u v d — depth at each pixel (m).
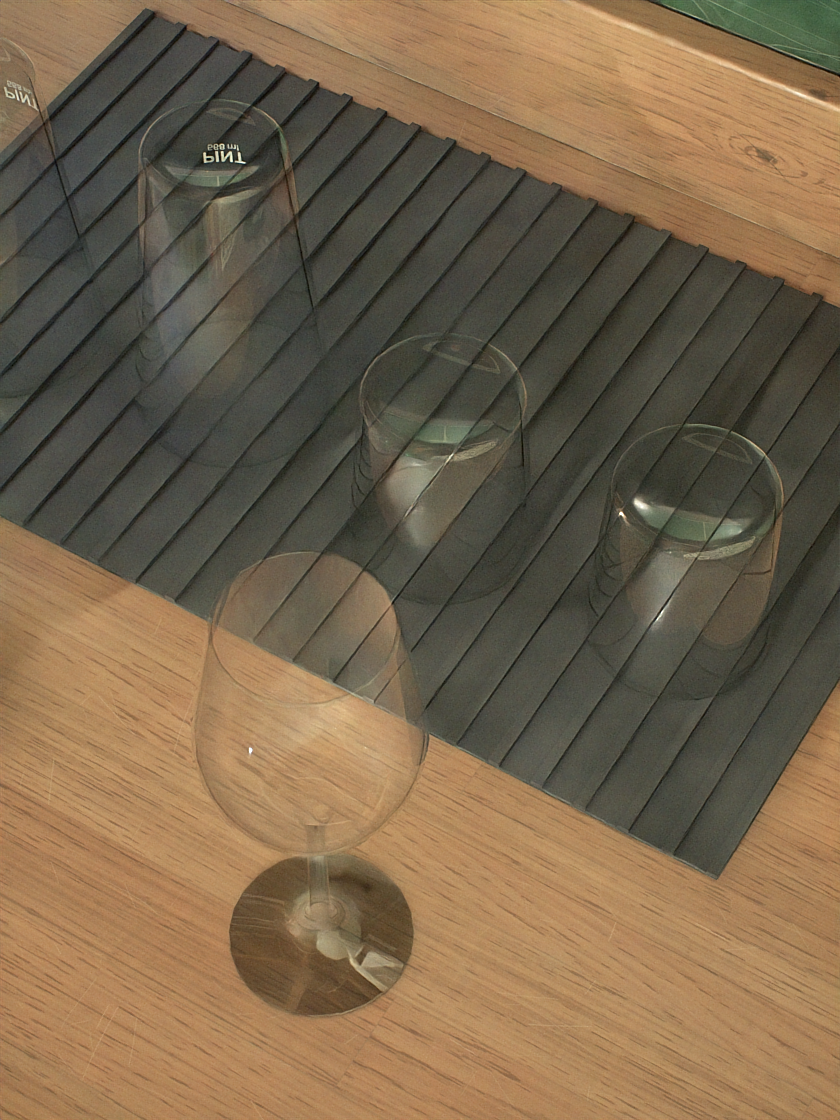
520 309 1.168
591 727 1.031
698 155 1.190
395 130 1.238
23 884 0.988
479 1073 0.941
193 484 1.105
